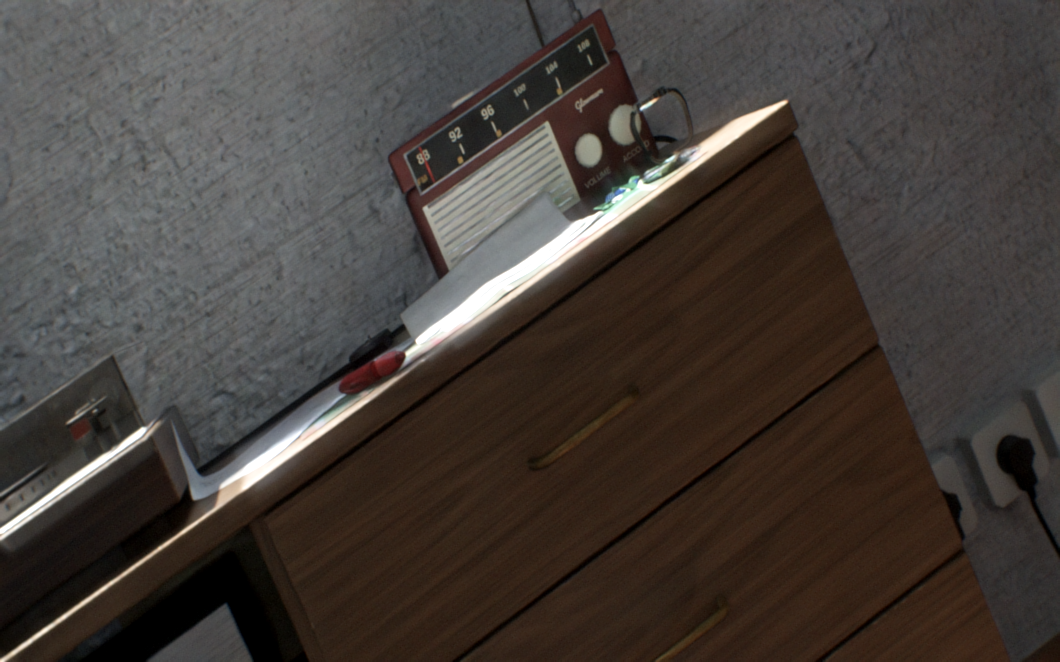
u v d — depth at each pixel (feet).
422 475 4.527
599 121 5.508
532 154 5.474
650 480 4.650
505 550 4.575
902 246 6.379
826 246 4.736
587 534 4.619
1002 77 6.443
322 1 5.942
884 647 4.791
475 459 4.555
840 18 6.314
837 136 6.321
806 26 6.289
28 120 5.760
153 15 5.833
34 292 5.774
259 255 5.916
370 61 5.979
